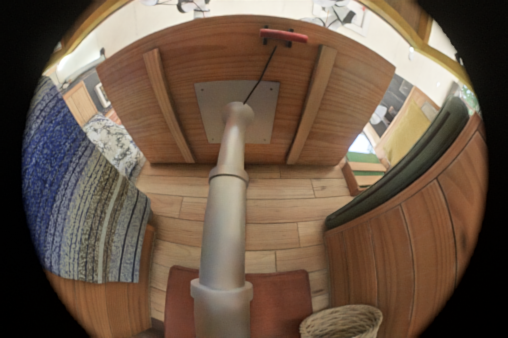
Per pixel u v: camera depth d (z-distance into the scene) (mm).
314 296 285
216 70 260
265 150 501
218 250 148
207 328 80
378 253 165
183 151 465
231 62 246
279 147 487
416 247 84
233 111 336
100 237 135
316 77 254
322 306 255
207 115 362
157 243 356
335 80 267
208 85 287
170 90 285
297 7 588
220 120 380
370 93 272
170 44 183
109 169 195
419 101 276
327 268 333
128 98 268
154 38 156
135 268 215
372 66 203
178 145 437
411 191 120
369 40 661
